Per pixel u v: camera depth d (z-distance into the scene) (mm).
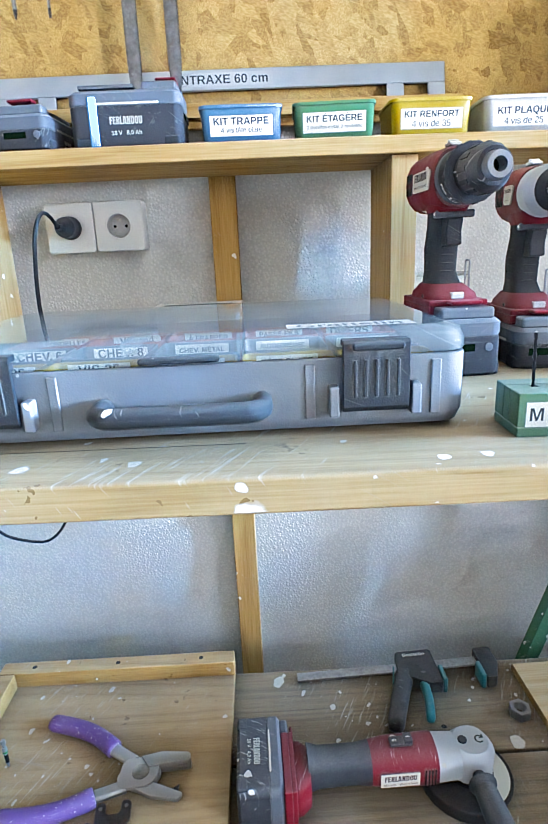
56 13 804
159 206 929
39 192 918
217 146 709
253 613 1129
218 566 1132
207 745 840
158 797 746
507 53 832
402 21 817
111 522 1098
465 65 836
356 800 761
